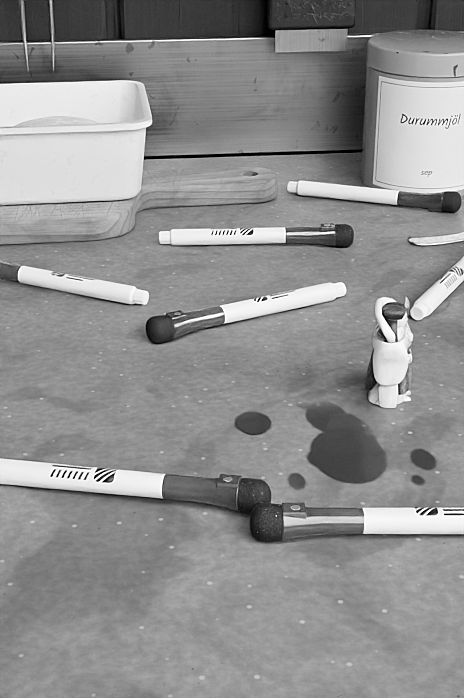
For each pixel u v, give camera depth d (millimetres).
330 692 390
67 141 773
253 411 568
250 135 964
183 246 775
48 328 656
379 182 874
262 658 406
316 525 463
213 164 947
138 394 584
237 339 643
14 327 657
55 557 459
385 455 530
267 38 929
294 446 537
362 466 520
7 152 771
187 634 417
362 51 943
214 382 596
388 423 557
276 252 765
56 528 477
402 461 525
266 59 937
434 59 815
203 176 858
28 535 473
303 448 536
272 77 944
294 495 500
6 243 776
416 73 822
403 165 855
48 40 922
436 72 819
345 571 451
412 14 945
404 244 778
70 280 693
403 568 453
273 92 950
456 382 596
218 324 651
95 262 749
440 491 503
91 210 788
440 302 678
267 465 522
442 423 557
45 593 439
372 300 692
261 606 432
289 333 650
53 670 400
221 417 562
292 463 524
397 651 409
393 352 554
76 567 453
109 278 724
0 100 874
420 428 553
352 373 605
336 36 914
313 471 518
